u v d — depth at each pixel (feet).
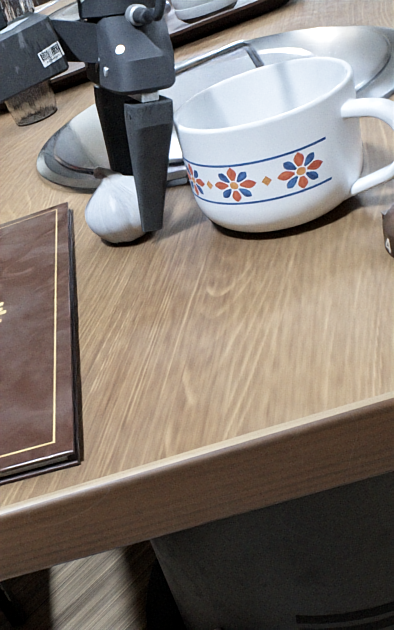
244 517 2.176
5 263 1.646
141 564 3.823
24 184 2.176
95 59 1.387
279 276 1.240
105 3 1.316
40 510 0.987
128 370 1.169
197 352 1.142
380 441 0.939
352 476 0.969
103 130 1.608
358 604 2.289
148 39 1.300
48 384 1.166
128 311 1.326
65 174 2.034
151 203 1.447
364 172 1.445
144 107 1.306
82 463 1.020
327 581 2.243
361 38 2.039
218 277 1.310
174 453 0.969
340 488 2.033
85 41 1.368
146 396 1.095
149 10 1.212
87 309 1.388
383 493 2.054
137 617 3.562
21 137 2.653
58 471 1.024
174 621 3.356
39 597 3.885
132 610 3.606
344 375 0.976
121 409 1.090
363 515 2.089
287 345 1.074
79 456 1.031
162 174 1.405
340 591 2.260
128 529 1.008
